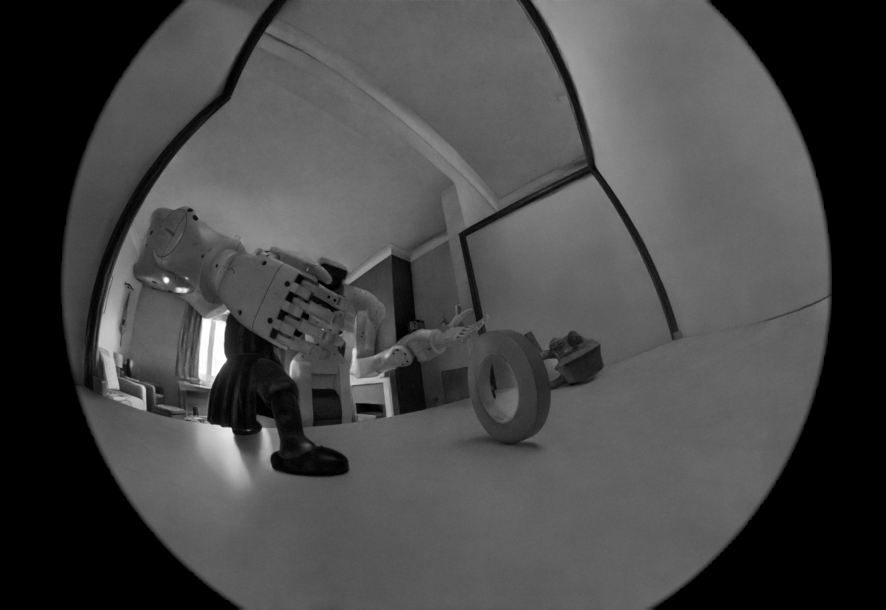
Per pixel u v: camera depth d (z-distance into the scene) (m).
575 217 0.930
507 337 0.219
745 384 0.057
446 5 0.665
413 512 0.090
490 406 0.249
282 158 1.428
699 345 0.272
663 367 0.278
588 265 0.852
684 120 0.172
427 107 1.353
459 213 1.553
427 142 1.555
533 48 0.934
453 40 0.900
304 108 1.122
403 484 0.132
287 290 0.189
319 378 0.690
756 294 0.128
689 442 0.061
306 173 1.645
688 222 0.317
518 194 2.286
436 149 1.634
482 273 1.183
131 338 1.151
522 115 1.463
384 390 2.259
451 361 2.350
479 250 1.231
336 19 0.620
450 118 1.462
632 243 0.742
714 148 0.137
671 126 0.218
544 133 1.622
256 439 0.208
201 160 1.052
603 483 0.075
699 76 0.077
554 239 0.976
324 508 0.084
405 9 0.664
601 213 0.852
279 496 0.083
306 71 0.705
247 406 0.177
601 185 0.859
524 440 0.200
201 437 0.135
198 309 0.294
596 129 0.596
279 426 0.161
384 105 1.218
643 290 0.682
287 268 0.195
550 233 0.995
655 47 0.111
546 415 0.178
